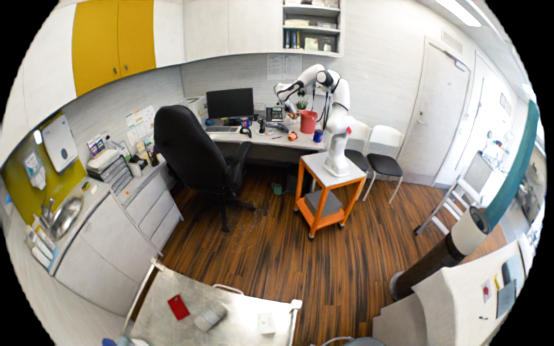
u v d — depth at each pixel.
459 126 1.321
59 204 0.518
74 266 0.382
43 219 0.306
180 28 1.125
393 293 0.957
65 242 0.356
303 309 0.997
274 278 1.215
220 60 1.650
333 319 0.904
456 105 1.200
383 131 1.737
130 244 0.912
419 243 1.311
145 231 1.089
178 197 1.926
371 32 1.135
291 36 1.364
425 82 1.246
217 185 1.208
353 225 1.612
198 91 1.933
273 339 0.323
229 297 0.426
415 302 0.511
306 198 1.532
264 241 1.502
